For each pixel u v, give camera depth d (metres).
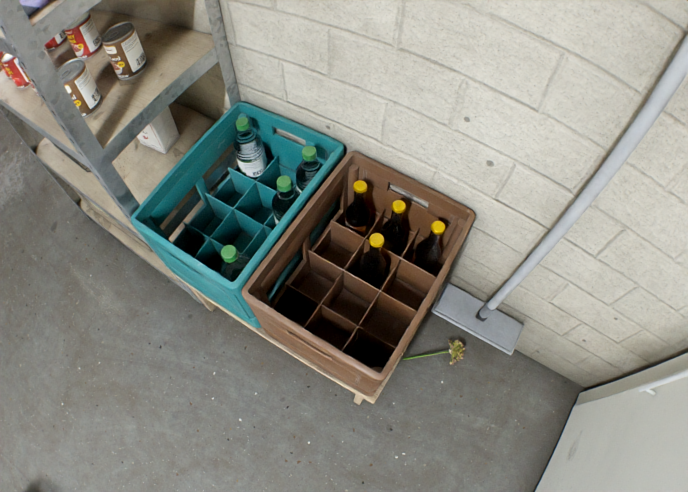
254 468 1.128
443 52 0.581
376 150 0.881
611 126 0.500
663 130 0.440
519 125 0.612
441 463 1.133
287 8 0.662
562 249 0.782
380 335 0.997
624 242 0.653
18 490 1.014
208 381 1.244
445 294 1.128
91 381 1.225
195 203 1.050
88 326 1.312
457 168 0.785
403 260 0.965
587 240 0.715
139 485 1.081
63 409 1.173
